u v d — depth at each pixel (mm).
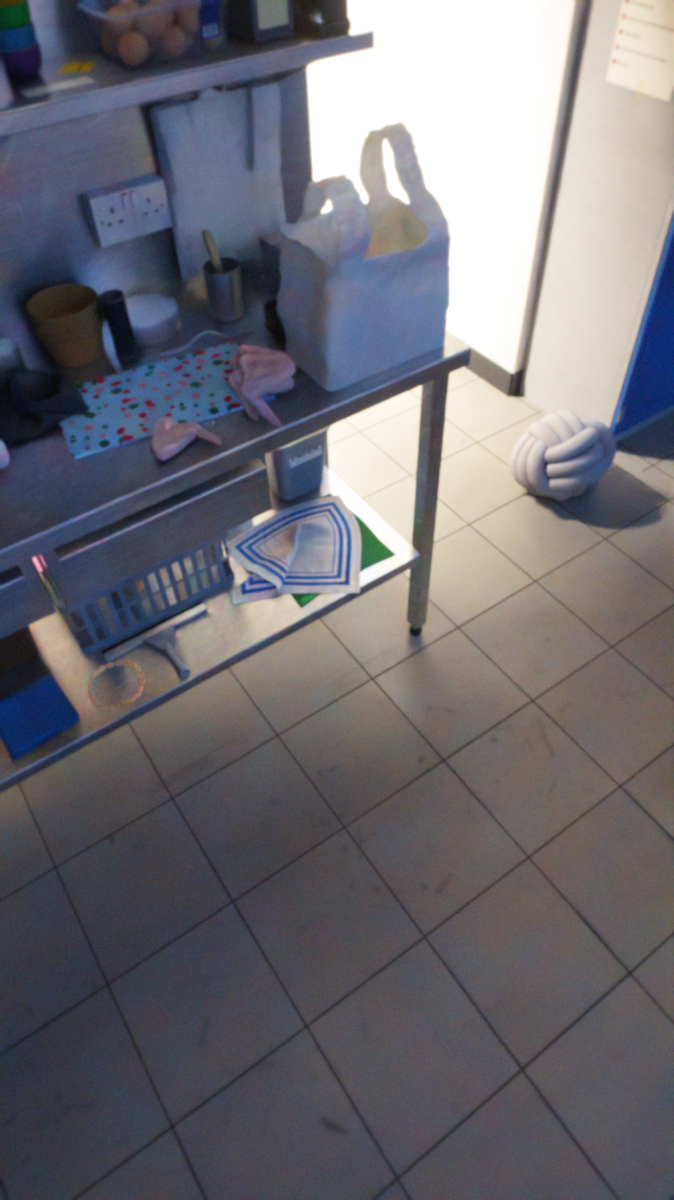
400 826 1734
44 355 1434
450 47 2290
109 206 1340
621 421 2505
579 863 1664
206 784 1819
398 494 2478
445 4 2229
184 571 1658
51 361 1419
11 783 1476
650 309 2180
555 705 1932
